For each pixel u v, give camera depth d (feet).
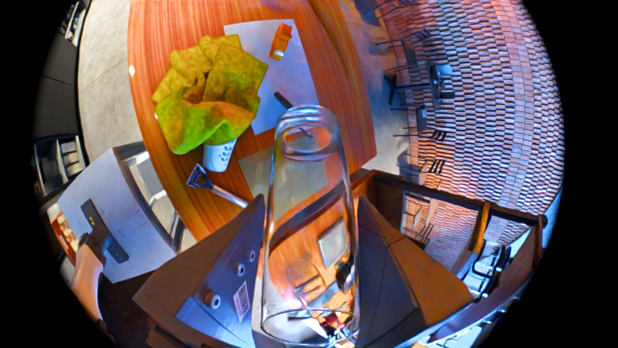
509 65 1.860
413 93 7.439
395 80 7.116
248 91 1.182
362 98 1.868
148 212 0.925
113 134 2.296
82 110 1.509
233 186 1.260
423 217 9.053
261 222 0.289
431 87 4.732
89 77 1.474
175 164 1.015
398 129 7.785
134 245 0.767
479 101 4.194
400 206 1.846
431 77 4.638
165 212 3.198
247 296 0.193
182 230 1.385
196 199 1.116
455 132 5.915
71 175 0.987
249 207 0.259
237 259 0.188
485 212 0.691
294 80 1.410
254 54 1.204
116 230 0.675
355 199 1.919
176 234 1.205
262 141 1.341
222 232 0.193
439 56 5.125
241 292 0.179
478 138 4.660
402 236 0.168
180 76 0.913
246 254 0.212
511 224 2.518
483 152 4.573
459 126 5.532
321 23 1.471
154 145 0.916
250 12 1.111
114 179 0.698
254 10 1.123
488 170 4.329
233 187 1.261
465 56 3.928
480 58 3.227
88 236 0.328
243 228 0.216
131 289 1.216
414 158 8.724
